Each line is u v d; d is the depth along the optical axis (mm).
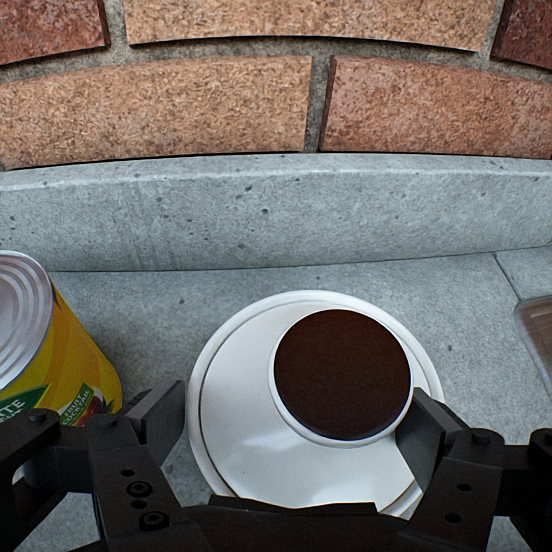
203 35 164
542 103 180
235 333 140
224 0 151
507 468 50
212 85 183
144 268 255
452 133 203
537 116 188
